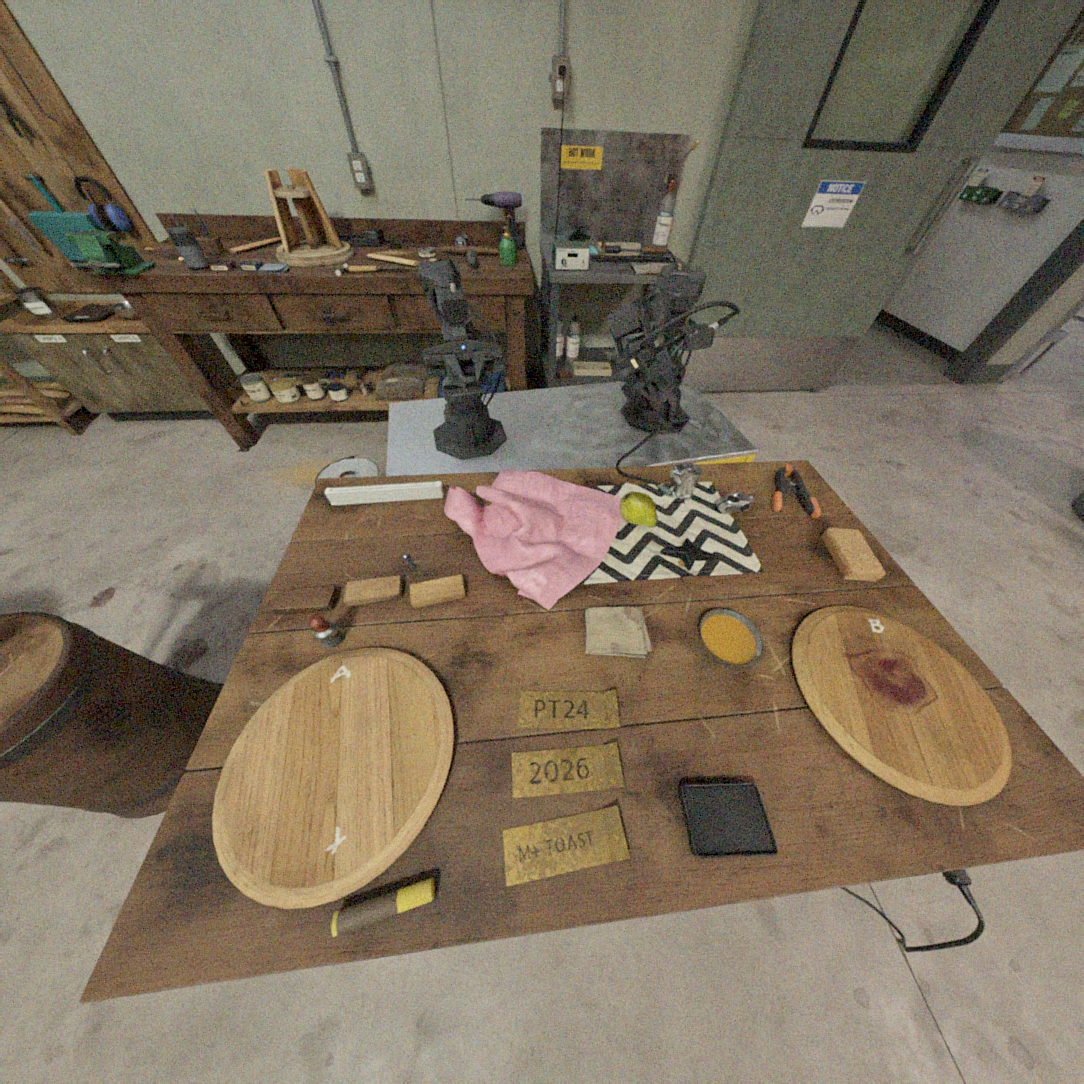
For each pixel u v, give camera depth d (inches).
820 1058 32.10
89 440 83.22
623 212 74.86
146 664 37.55
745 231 77.18
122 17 52.72
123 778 35.37
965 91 64.50
